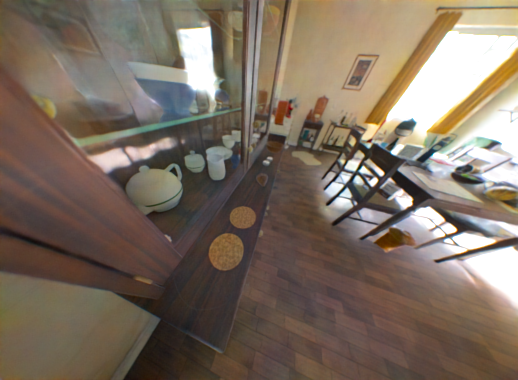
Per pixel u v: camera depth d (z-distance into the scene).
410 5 1.797
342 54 2.272
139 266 0.170
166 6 0.346
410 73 2.099
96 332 0.429
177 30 0.390
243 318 0.786
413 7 1.800
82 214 0.103
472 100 2.113
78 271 0.110
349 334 0.774
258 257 1.082
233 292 0.246
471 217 1.090
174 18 0.373
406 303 0.924
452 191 0.829
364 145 1.582
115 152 0.328
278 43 0.621
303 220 1.451
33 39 0.195
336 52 2.279
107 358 0.497
